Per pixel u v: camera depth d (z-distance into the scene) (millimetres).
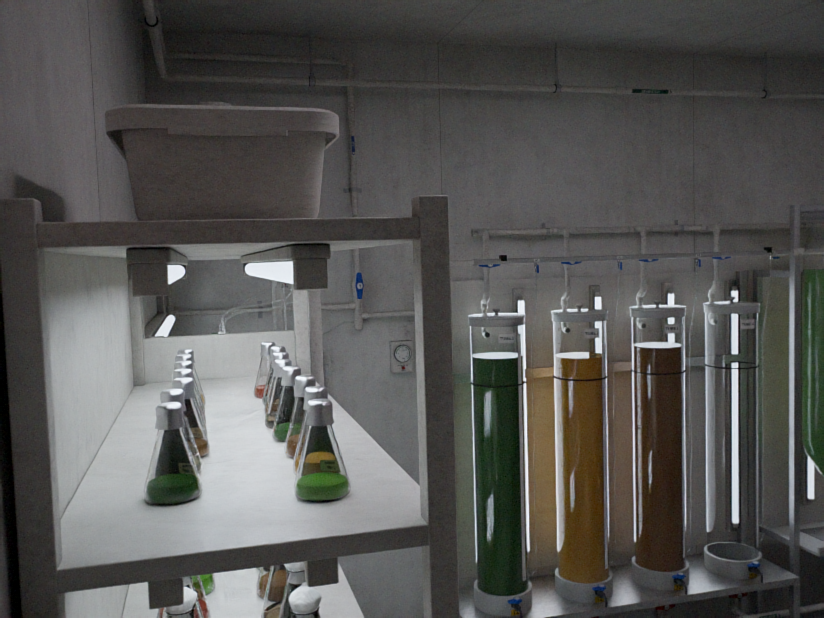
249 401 1464
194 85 2941
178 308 2971
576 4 2743
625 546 3518
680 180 3502
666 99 3461
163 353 1741
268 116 793
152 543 729
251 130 789
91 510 834
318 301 1852
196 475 864
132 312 1688
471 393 3286
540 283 3340
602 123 3387
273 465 996
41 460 663
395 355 3153
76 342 972
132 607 1325
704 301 3555
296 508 819
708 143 3528
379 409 3198
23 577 664
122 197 1822
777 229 3649
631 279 3452
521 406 3018
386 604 3252
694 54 3485
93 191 1320
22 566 663
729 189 3570
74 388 941
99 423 1142
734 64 3540
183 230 684
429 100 3181
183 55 2866
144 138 779
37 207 661
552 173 3339
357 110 3106
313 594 977
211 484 919
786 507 3734
